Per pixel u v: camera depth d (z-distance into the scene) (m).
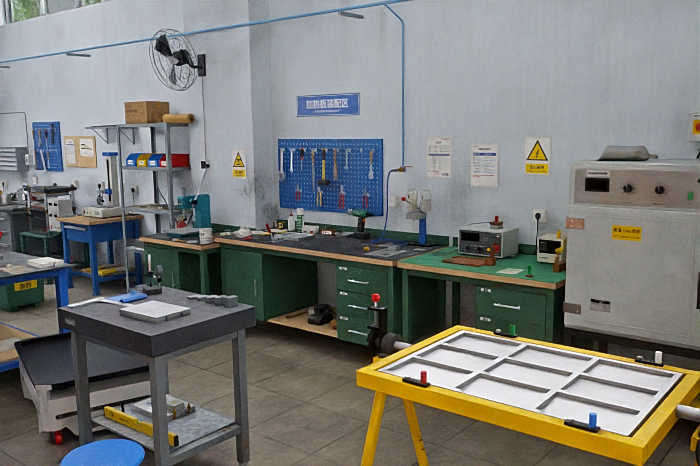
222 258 5.726
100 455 2.643
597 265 3.693
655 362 2.240
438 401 2.040
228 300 3.404
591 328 3.760
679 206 3.452
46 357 4.209
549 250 4.372
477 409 1.958
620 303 3.642
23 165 9.053
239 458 3.534
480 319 4.240
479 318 4.244
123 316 3.280
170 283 6.031
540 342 2.497
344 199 5.717
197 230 6.155
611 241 3.630
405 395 2.116
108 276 7.391
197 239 5.961
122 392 3.902
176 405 3.557
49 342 4.510
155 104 6.795
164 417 3.106
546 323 3.968
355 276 4.834
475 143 4.903
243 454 3.518
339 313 4.975
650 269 3.522
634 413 1.902
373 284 4.741
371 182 5.517
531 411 1.901
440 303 5.195
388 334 2.528
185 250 5.842
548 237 4.397
